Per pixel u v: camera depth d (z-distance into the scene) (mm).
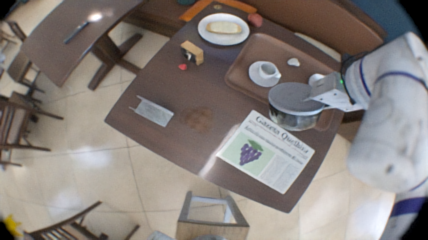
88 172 1287
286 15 923
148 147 604
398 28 456
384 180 106
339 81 270
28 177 1230
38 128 1326
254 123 619
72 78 1415
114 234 1198
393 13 396
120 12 700
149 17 1086
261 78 640
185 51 591
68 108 1368
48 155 1289
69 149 1310
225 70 654
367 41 685
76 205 1226
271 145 608
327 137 625
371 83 184
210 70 653
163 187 1293
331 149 1368
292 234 1237
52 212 1186
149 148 604
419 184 86
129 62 1365
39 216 1154
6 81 1402
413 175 72
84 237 773
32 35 688
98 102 1384
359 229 1221
